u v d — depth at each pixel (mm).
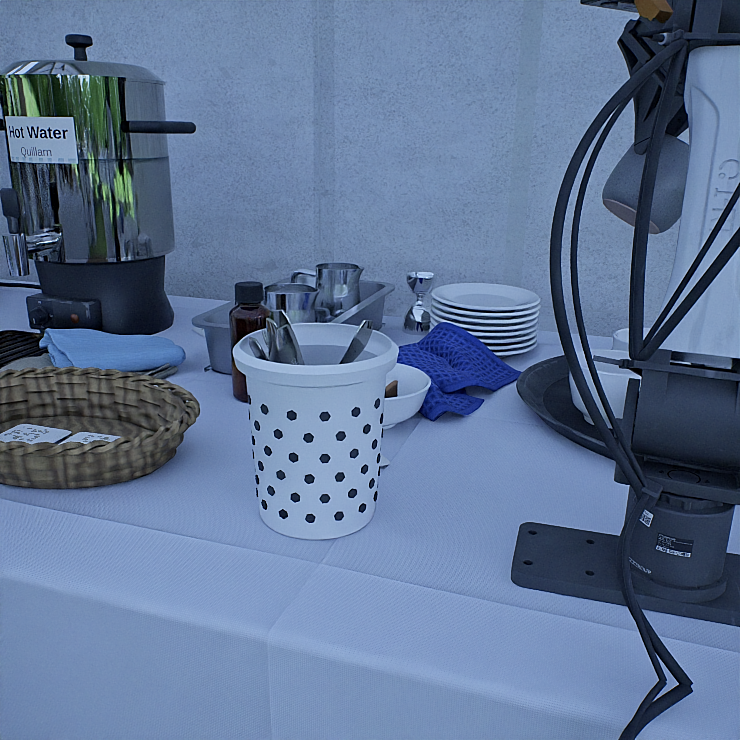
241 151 1301
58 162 917
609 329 1192
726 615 443
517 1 1092
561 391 824
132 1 1287
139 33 1301
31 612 492
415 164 1214
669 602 451
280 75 1240
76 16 1332
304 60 1222
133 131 926
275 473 516
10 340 971
